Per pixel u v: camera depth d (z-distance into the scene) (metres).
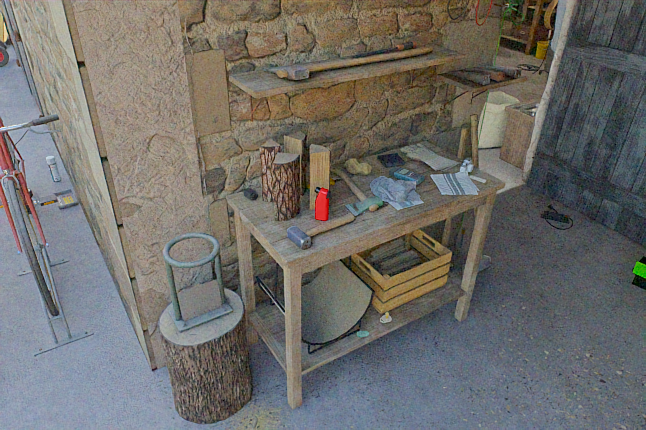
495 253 3.026
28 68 4.247
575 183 3.353
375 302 2.287
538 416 2.076
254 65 1.828
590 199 3.316
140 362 2.273
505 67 2.311
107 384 2.168
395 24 2.076
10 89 5.315
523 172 3.785
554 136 3.414
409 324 2.509
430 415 2.070
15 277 2.752
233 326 1.845
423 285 2.349
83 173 2.603
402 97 2.277
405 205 1.931
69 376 2.200
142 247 1.905
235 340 1.873
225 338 1.821
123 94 1.604
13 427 1.986
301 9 1.816
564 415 2.083
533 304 2.651
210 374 1.859
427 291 2.390
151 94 1.652
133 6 1.501
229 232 2.104
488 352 2.364
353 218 1.822
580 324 2.532
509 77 2.300
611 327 2.519
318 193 1.781
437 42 2.247
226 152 1.923
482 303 2.650
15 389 2.137
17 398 2.100
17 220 2.118
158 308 2.082
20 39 4.034
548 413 2.089
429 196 2.003
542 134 3.488
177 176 1.845
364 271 2.521
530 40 6.812
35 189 3.560
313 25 1.881
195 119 1.781
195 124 1.790
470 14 2.275
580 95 3.177
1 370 2.220
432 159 2.236
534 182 3.655
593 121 3.152
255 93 1.617
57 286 2.696
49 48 2.266
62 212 3.314
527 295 2.710
